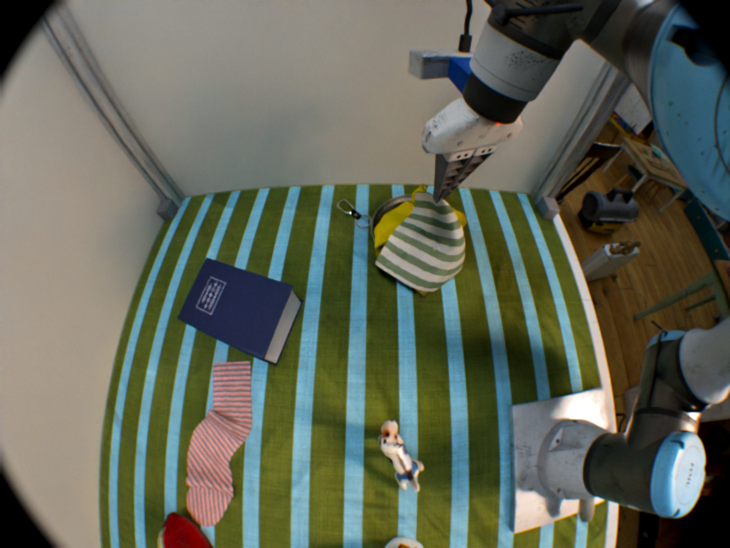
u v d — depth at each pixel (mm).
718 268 588
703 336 122
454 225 349
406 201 470
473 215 495
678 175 1341
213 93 328
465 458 295
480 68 141
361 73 322
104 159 315
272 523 251
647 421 149
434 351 372
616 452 163
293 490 278
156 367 356
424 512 261
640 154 1451
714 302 1226
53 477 152
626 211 1325
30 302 188
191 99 329
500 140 218
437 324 392
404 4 225
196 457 288
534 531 224
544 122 359
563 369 344
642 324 1229
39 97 145
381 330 390
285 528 249
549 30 89
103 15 148
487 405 329
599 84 253
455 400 336
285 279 434
